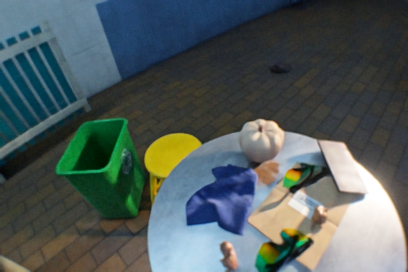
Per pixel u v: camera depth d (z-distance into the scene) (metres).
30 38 1.442
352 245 0.436
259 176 0.596
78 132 1.215
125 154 1.217
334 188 0.535
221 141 0.712
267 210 0.518
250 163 0.633
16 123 1.589
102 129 1.303
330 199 0.515
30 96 1.602
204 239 0.490
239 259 0.450
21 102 1.566
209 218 0.525
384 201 0.494
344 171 0.547
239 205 0.529
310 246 0.438
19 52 1.422
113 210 1.275
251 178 0.568
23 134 1.651
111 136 1.339
